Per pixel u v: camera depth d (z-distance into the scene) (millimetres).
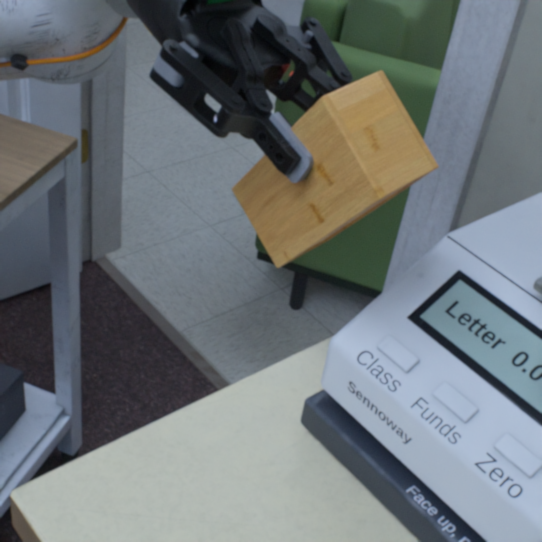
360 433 622
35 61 674
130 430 1749
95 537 566
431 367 583
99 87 1871
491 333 585
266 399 683
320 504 611
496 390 563
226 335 2006
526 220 666
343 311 2128
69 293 1403
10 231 1889
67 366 1507
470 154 1043
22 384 1509
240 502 603
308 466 636
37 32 651
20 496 583
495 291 603
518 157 1010
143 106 2807
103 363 1885
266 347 1992
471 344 584
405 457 589
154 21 532
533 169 999
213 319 2044
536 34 940
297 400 687
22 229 1907
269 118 500
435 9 1886
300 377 707
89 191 2033
